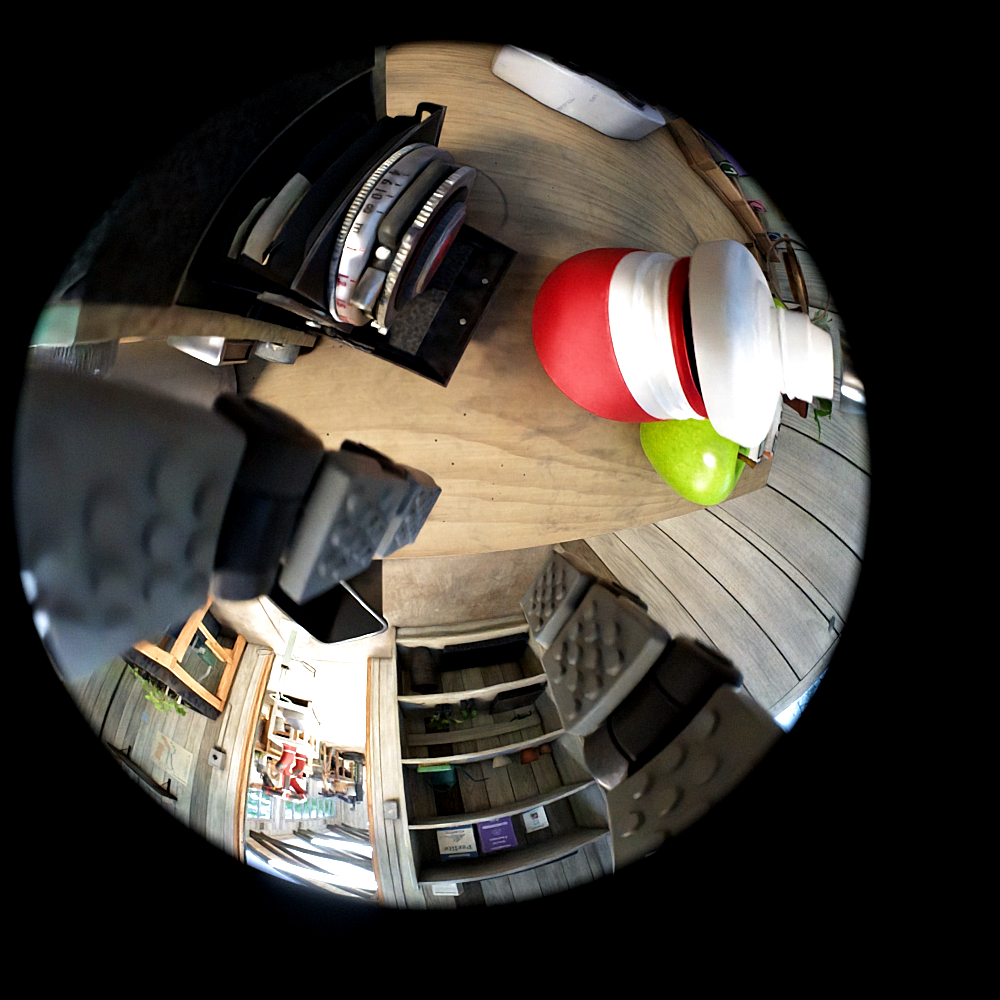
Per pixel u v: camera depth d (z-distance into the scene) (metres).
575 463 0.144
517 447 0.136
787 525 0.178
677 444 0.095
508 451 0.136
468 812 0.534
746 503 0.310
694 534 0.481
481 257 0.078
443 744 0.984
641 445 0.146
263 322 0.050
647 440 0.122
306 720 1.688
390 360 0.085
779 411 0.141
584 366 0.073
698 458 0.084
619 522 0.169
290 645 1.267
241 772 0.467
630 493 0.160
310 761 2.254
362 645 1.504
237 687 1.051
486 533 0.154
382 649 1.540
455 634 1.411
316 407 0.115
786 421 0.178
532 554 1.337
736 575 0.311
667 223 0.078
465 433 0.129
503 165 0.070
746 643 0.210
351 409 0.118
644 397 0.062
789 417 0.168
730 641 0.265
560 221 0.087
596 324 0.060
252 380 0.104
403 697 0.995
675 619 0.490
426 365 0.092
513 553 1.314
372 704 1.222
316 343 0.104
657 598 0.589
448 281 0.081
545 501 0.151
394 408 0.121
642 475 0.156
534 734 0.991
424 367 0.093
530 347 0.116
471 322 0.085
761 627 0.183
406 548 0.151
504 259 0.076
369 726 1.067
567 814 0.395
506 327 0.111
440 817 0.476
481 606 1.451
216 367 0.082
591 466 0.146
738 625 0.259
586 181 0.072
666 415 0.063
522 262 0.098
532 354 0.118
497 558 1.312
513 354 0.117
